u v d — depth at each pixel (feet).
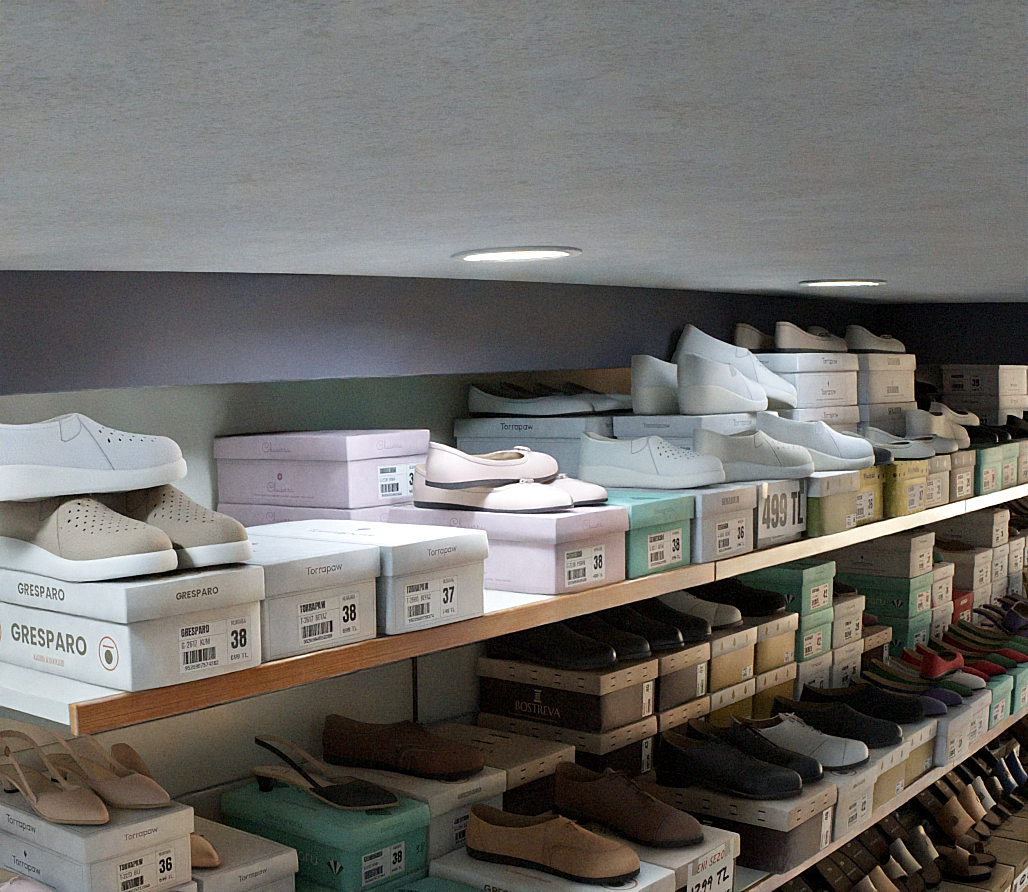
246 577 4.773
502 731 8.365
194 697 4.722
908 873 10.343
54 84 2.127
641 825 7.084
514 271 6.576
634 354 8.007
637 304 8.000
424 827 7.159
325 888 7.001
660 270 6.618
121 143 2.698
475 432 8.388
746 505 6.874
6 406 6.692
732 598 9.637
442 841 7.284
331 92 2.270
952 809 11.256
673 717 8.580
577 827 6.800
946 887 10.496
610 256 5.756
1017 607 11.656
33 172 3.007
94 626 4.672
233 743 7.684
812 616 9.712
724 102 2.317
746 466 7.171
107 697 4.517
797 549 7.290
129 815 6.121
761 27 1.755
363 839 6.857
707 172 3.209
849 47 1.826
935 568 11.396
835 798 7.756
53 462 4.764
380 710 8.375
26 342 5.494
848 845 10.537
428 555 5.335
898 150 2.731
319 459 6.751
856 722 8.576
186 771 7.499
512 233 4.727
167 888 6.156
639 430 7.704
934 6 1.537
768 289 8.284
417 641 5.375
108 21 1.758
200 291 5.994
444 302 6.939
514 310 7.284
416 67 2.083
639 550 6.343
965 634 11.178
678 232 4.712
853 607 10.175
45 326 5.541
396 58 2.020
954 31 1.650
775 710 8.898
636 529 6.314
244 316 6.152
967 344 9.560
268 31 1.842
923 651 10.507
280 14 1.751
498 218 4.248
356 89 2.248
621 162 3.073
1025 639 10.868
